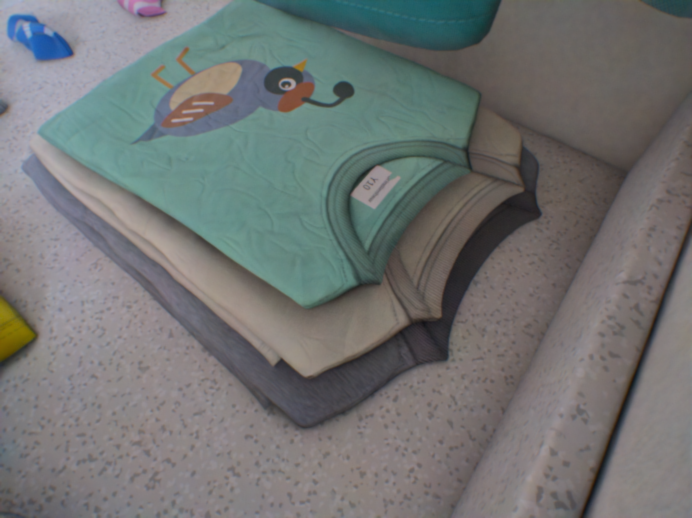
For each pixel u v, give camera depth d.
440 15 0.189
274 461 0.232
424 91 0.307
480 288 0.293
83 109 0.285
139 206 0.268
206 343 0.263
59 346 0.265
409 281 0.264
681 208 0.203
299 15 0.235
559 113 0.362
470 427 0.243
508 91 0.376
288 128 0.290
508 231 0.316
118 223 0.282
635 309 0.173
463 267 0.300
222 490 0.224
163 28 0.460
